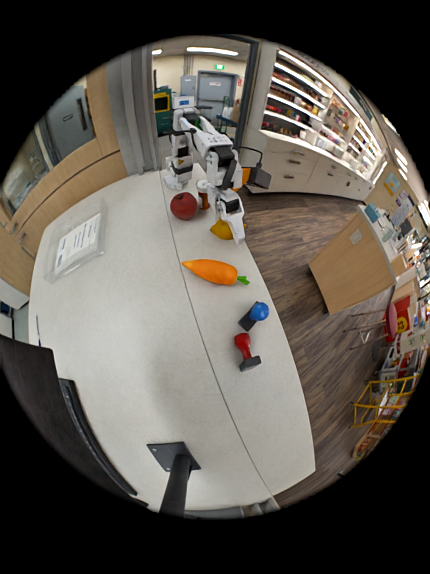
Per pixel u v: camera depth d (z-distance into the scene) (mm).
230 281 279
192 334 265
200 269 273
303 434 170
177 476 81
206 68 1195
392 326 506
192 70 1193
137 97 180
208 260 280
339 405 800
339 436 560
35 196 219
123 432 158
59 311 241
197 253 329
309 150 1096
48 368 60
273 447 164
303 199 1928
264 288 308
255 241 1487
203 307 286
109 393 195
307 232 1630
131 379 218
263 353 257
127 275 298
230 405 215
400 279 1327
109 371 215
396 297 1128
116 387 204
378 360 947
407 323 589
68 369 189
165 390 218
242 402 217
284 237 1548
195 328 269
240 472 130
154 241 335
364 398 740
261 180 242
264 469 129
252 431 188
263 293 304
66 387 151
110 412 175
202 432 186
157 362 238
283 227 1609
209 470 135
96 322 251
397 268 368
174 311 279
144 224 354
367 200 2423
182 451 155
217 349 257
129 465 105
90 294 272
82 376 194
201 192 326
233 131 3189
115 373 216
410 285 771
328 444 548
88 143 257
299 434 172
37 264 280
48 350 72
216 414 206
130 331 255
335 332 1155
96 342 234
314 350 1089
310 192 1886
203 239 345
